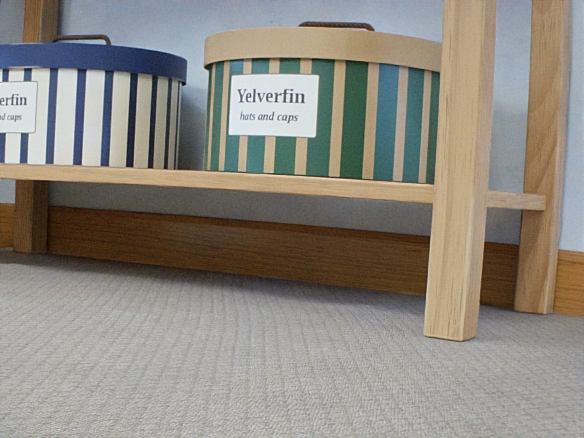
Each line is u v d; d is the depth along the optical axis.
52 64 1.302
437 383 0.768
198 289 1.323
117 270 1.524
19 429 0.568
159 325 0.990
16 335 0.887
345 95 1.083
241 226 1.552
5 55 1.321
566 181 1.275
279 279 1.515
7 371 0.728
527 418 0.661
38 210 1.745
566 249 1.286
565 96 1.226
